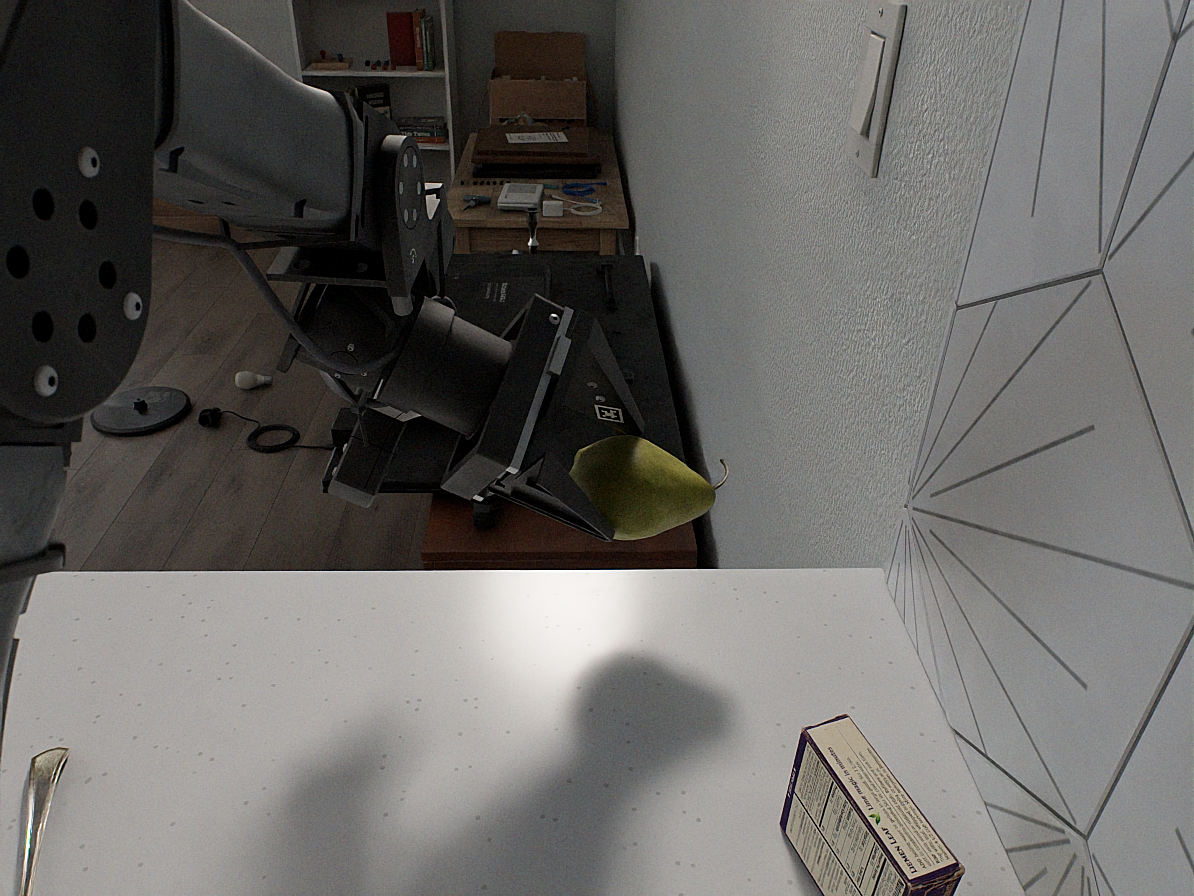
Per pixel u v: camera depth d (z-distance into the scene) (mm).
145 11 199
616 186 3079
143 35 199
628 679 542
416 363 453
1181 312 321
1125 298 354
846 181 722
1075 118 388
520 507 1388
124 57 193
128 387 2699
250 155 287
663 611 593
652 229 2298
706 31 1427
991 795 465
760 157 1037
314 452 2420
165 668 540
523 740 502
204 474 2321
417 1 3818
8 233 163
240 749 492
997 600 460
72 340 183
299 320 432
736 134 1181
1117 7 358
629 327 1842
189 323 3087
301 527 2143
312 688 530
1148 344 340
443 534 1327
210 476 2314
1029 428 428
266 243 373
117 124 192
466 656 555
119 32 190
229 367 2821
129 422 2487
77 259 183
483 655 556
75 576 608
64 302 180
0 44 159
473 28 3915
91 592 595
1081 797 383
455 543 1310
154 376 2761
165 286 3355
